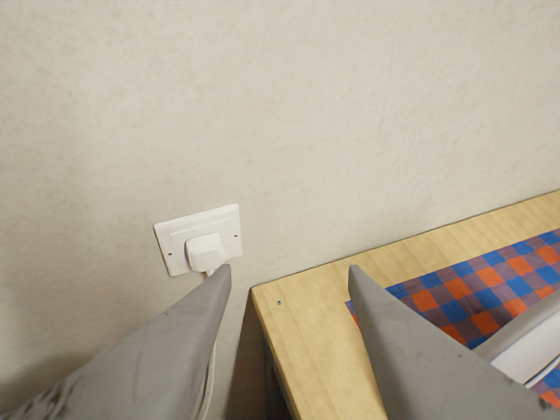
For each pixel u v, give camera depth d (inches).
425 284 21.34
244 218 17.35
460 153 19.84
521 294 21.02
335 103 14.68
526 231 24.02
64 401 3.18
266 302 20.51
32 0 9.24
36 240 14.11
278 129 14.56
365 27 12.91
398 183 19.71
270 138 14.72
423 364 3.65
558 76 18.36
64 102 11.12
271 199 17.12
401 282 21.40
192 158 14.07
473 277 21.68
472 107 17.68
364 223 21.15
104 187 13.58
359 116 15.58
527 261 22.46
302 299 20.66
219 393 30.66
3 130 11.05
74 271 15.86
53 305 16.81
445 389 3.30
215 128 13.54
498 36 15.28
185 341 4.06
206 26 11.07
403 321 4.44
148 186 14.23
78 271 15.94
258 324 24.90
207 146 13.94
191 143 13.61
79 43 10.22
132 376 3.49
